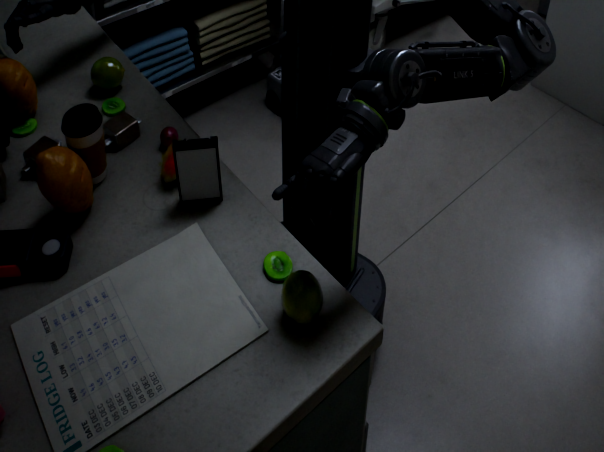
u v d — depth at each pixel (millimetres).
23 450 553
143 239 797
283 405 665
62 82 1017
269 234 850
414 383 1748
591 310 2068
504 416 1714
